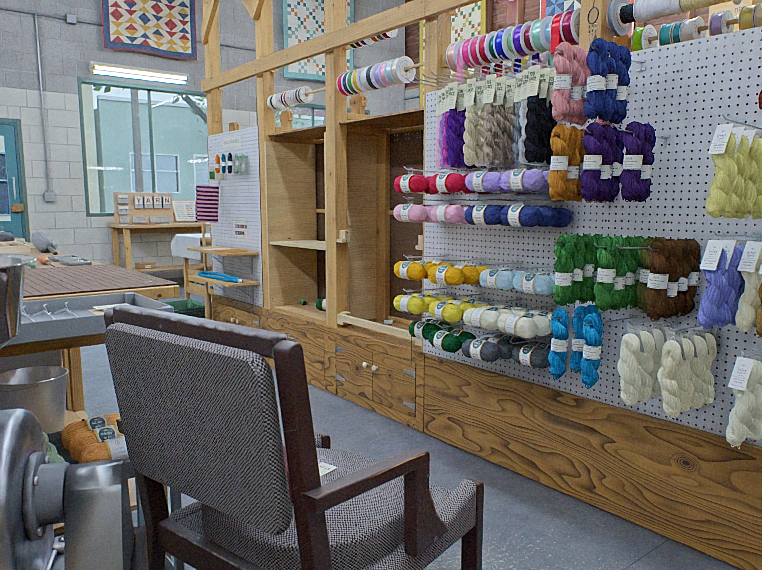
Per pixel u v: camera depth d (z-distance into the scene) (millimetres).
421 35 10106
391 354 3256
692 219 1996
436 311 2589
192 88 8434
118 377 1303
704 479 2026
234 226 4611
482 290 2733
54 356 2969
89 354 4702
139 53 7960
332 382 3727
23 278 957
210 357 1079
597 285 1998
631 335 1884
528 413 2574
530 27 2403
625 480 2251
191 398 1150
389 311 3920
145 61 8016
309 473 1064
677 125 2007
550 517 2286
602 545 2100
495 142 2419
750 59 1829
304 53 3615
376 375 3375
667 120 2030
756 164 1727
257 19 4075
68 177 7606
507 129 2437
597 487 2346
